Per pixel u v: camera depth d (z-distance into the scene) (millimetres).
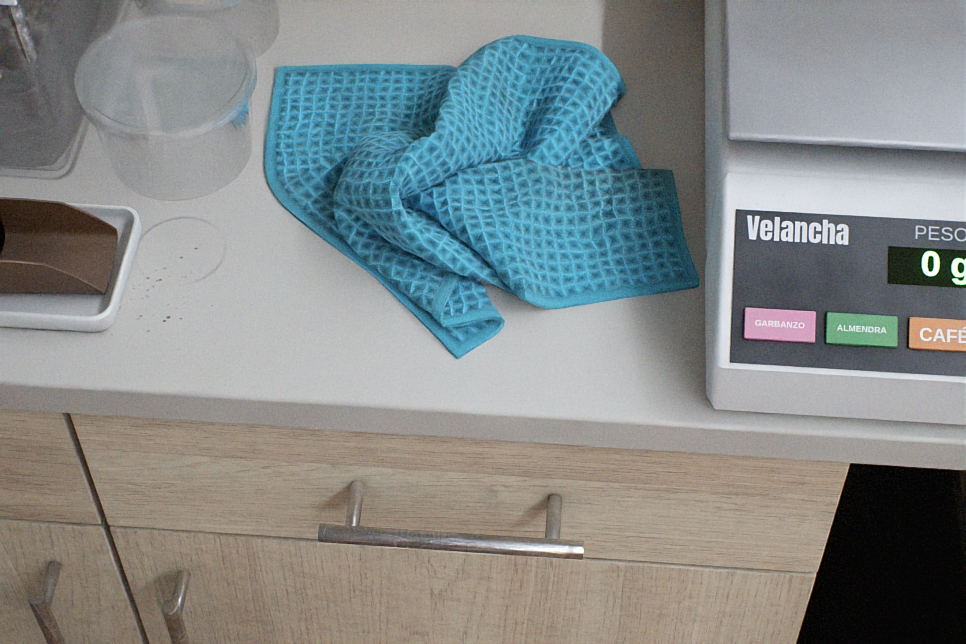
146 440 1037
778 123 950
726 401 946
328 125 1111
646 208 1044
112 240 1042
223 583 1173
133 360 989
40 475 1080
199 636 1240
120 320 1009
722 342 925
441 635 1207
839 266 929
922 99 962
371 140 1048
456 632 1201
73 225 1037
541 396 969
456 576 1138
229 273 1032
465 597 1160
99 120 1121
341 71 1146
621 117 1119
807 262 931
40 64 1033
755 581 1110
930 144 939
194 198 1074
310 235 1052
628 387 973
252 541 1124
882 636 1639
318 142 1101
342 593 1170
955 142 939
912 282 925
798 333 920
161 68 1153
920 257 928
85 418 1023
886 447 956
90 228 1039
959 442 948
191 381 978
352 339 998
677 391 971
